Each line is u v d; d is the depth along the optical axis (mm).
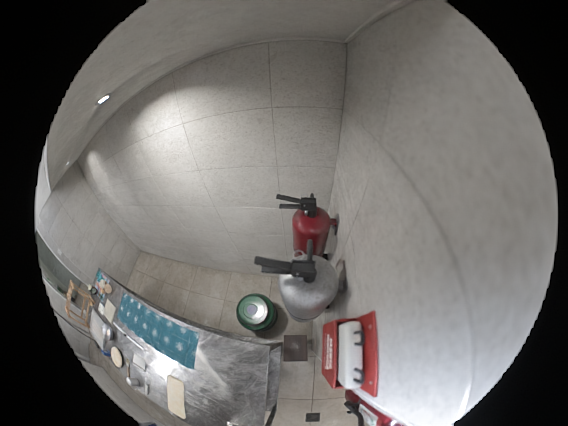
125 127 481
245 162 730
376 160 281
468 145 72
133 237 1565
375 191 293
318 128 593
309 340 1278
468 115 60
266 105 528
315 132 608
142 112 454
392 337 162
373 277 276
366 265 319
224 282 1705
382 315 211
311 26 214
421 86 109
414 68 105
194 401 299
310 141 640
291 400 795
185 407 236
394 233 217
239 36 244
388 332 177
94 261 851
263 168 753
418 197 159
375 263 275
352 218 449
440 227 120
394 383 105
